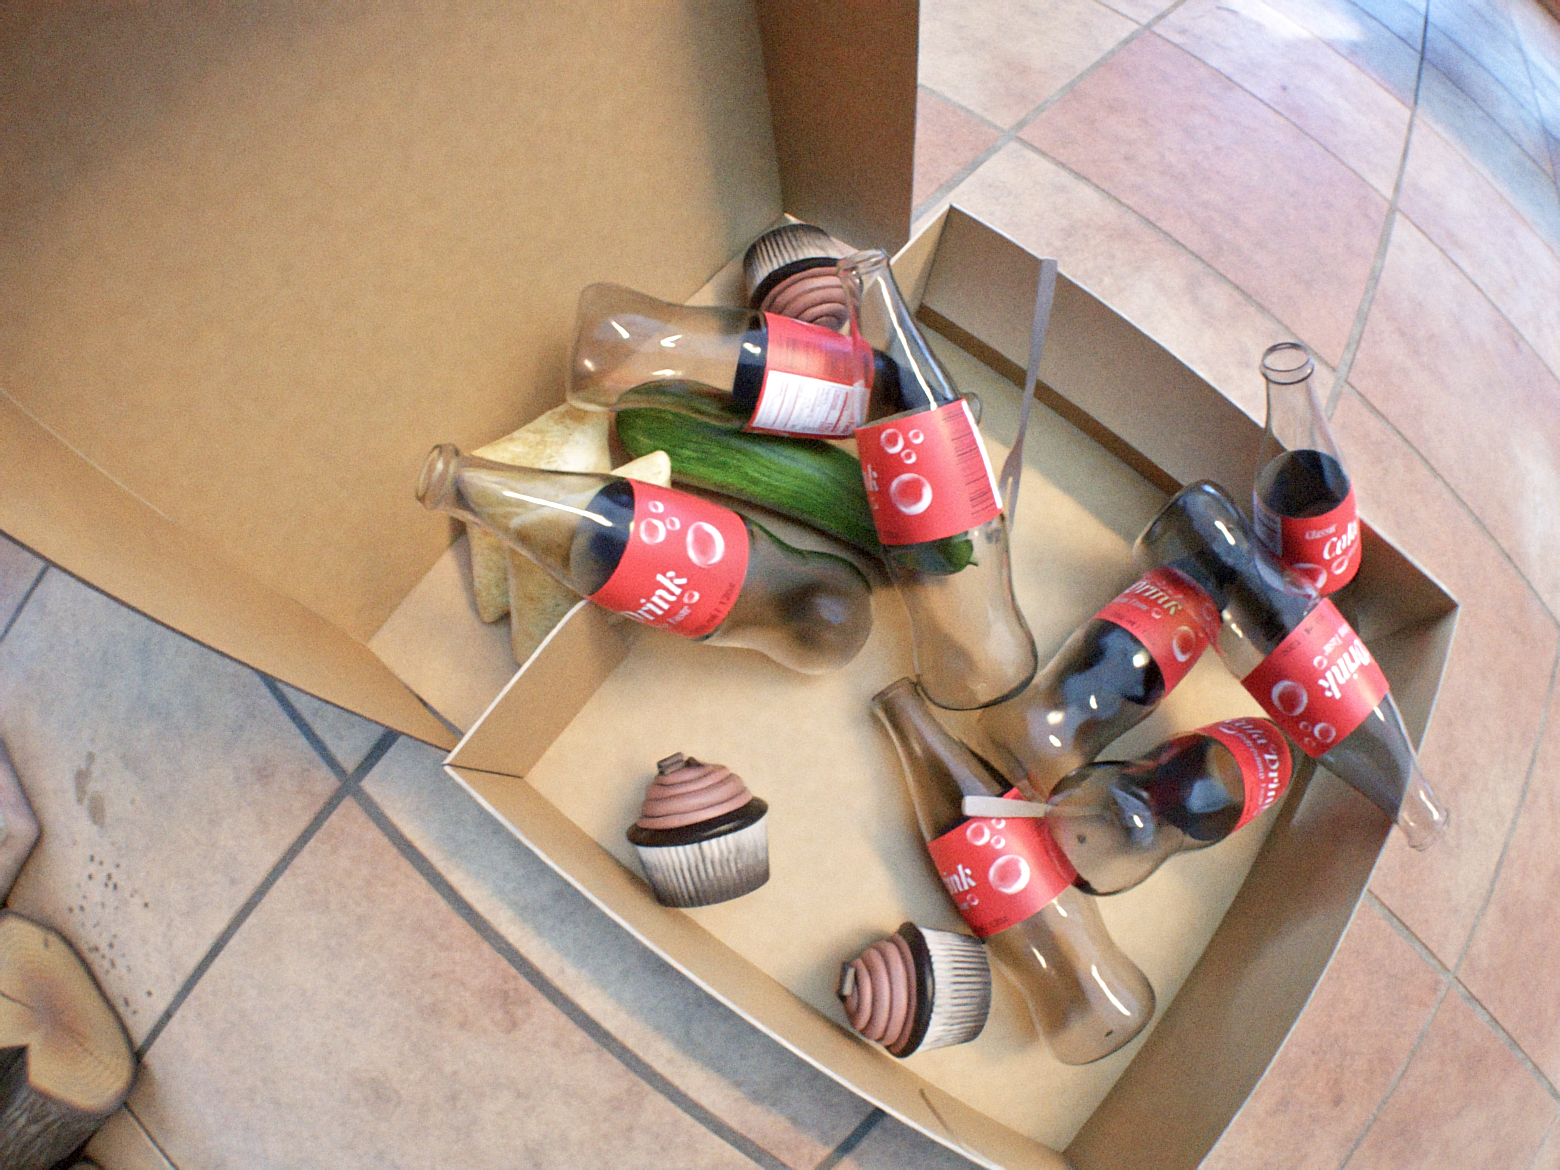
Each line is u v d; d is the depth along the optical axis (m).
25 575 0.397
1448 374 0.476
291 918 0.341
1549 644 0.401
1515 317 0.513
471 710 0.372
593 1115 0.317
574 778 0.371
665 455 0.343
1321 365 0.469
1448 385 0.472
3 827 0.301
